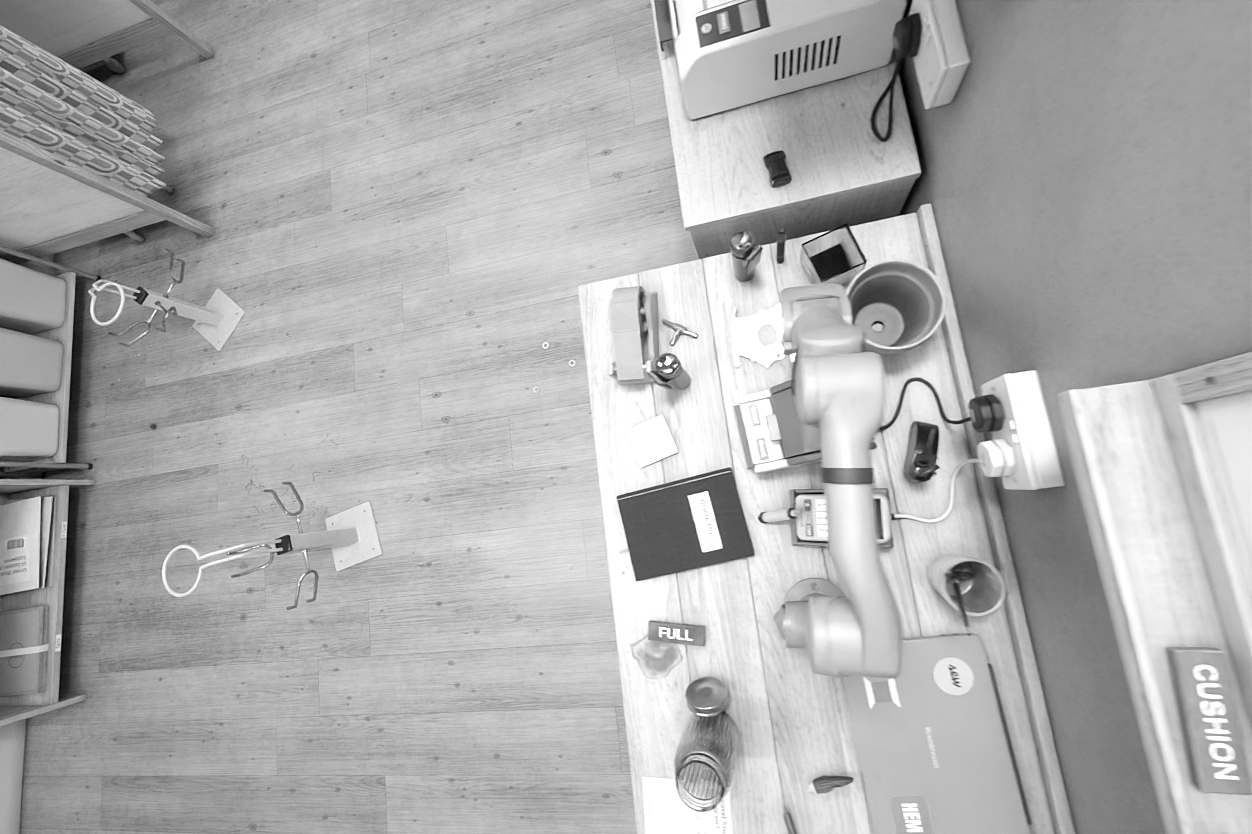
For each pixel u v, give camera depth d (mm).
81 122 1954
